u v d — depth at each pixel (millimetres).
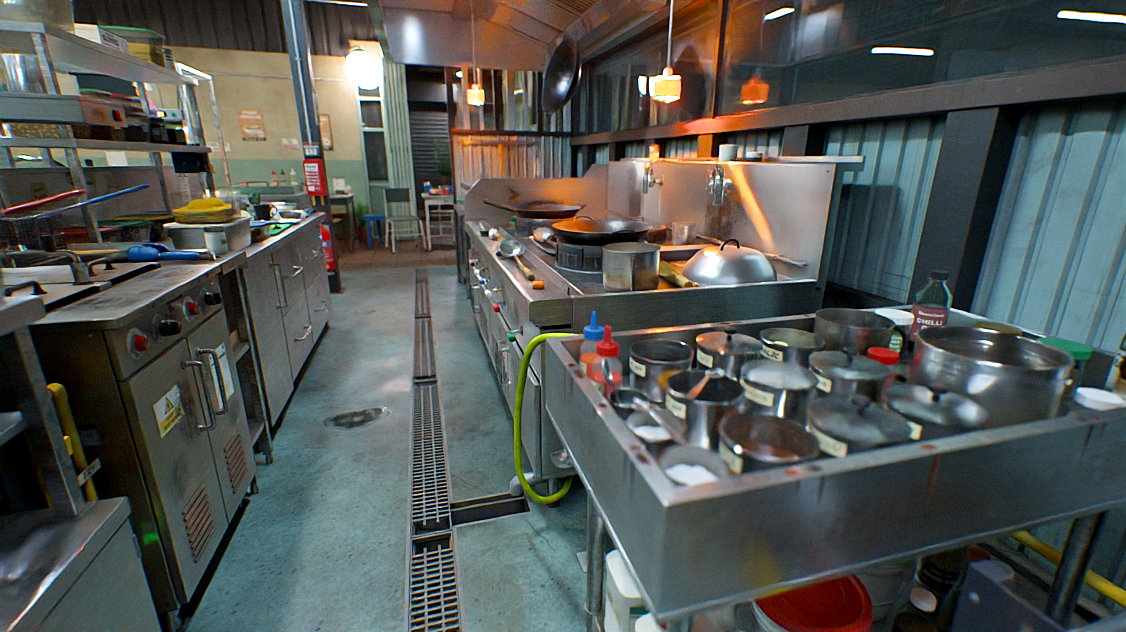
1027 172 1375
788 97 5452
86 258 1542
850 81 4677
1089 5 3038
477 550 1617
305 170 4308
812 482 588
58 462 906
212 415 1412
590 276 2025
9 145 1638
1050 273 1342
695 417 793
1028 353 884
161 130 2326
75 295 1267
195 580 1339
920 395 791
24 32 1581
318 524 1731
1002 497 701
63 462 916
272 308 2269
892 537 659
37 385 870
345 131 7391
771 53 5658
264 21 6819
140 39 6506
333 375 2919
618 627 997
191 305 1417
